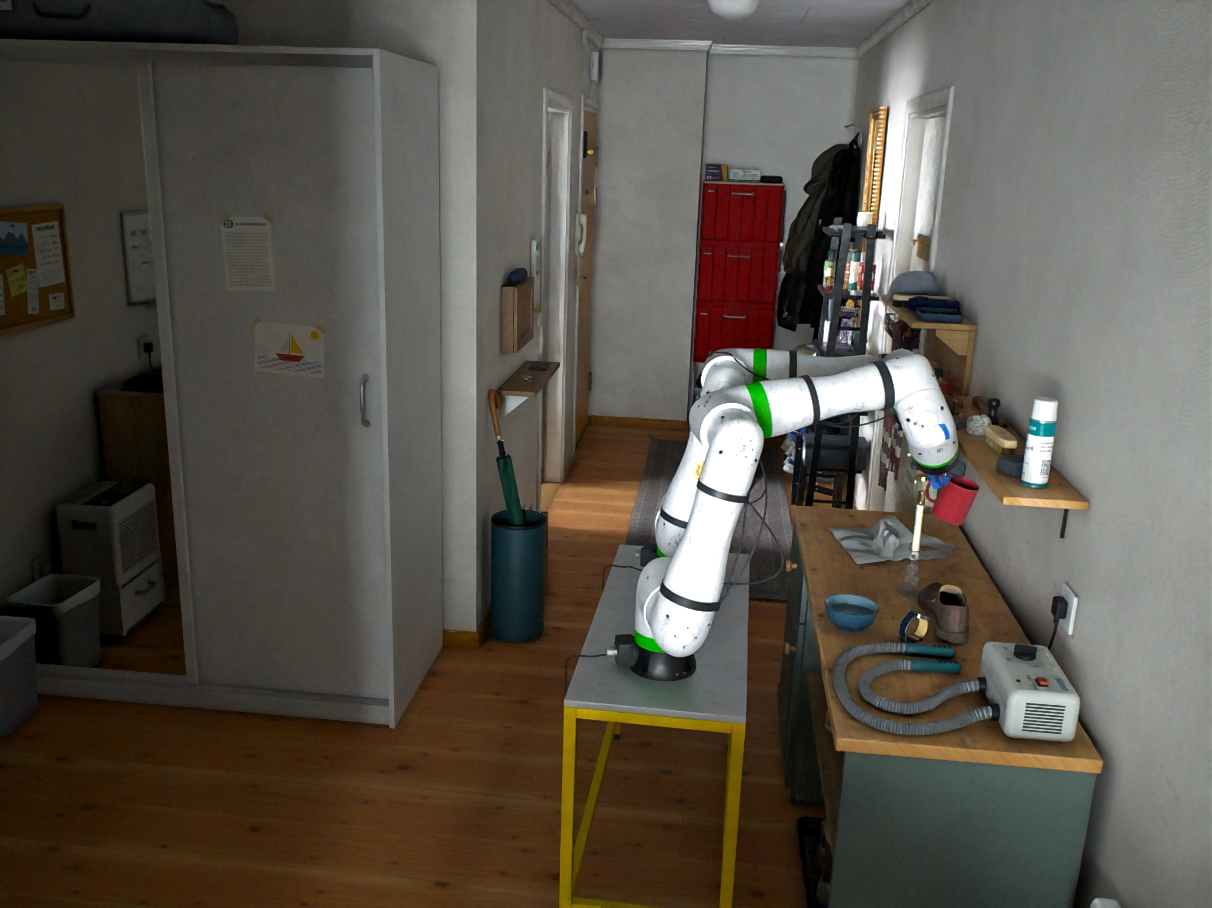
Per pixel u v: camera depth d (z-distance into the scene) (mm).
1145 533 1887
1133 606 1919
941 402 2275
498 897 2655
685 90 6685
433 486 3700
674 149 6786
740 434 2102
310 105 2956
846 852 2078
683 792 3119
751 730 3469
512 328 4062
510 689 3679
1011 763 1980
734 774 2300
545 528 4366
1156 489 1852
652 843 2883
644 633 2405
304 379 3169
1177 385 1793
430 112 3380
